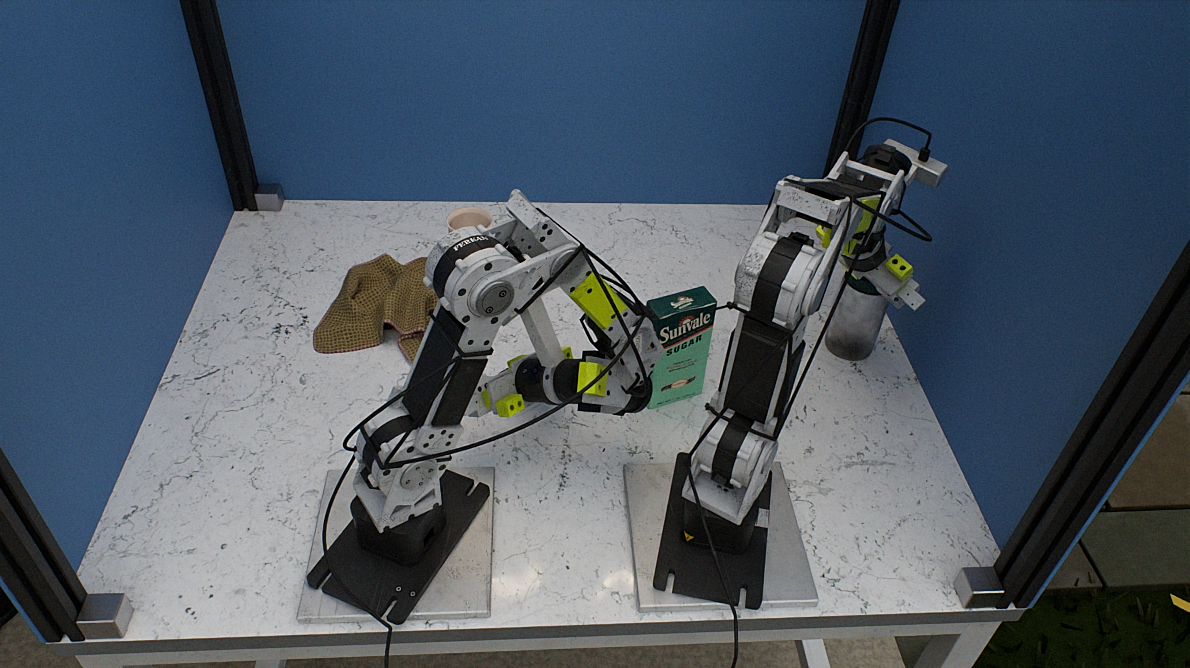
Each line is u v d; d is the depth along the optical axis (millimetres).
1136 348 812
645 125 1570
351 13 1400
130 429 1160
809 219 930
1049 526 949
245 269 1457
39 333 944
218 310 1377
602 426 1242
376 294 1402
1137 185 867
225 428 1197
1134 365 826
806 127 1596
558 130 1564
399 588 1003
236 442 1180
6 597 1908
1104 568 2356
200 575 1028
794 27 1470
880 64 1482
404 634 996
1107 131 912
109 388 1102
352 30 1418
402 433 943
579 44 1462
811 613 1039
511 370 1140
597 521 1119
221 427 1198
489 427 1228
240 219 1562
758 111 1568
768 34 1475
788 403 987
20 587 885
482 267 844
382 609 983
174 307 1307
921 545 1122
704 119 1570
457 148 1572
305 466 1157
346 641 997
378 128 1535
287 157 1559
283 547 1063
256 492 1121
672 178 1647
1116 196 898
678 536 1080
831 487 1184
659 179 1646
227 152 1501
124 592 1005
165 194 1276
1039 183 1033
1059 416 996
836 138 1599
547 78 1497
